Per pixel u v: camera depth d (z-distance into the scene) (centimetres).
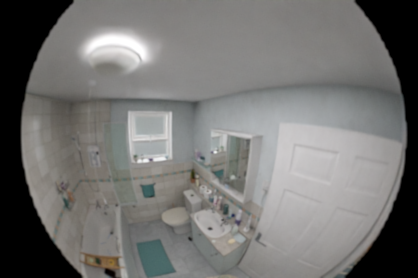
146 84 84.9
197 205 161.5
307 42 22.8
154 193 172.4
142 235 132.8
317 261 23.7
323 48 21.3
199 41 34.4
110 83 64.9
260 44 32.8
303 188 53.7
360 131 31.1
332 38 14.2
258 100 98.1
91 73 38.2
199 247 119.3
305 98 63.6
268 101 89.8
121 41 24.7
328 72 34.7
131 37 24.7
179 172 204.0
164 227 167.2
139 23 19.3
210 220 130.9
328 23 9.9
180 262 98.4
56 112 46.3
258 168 100.7
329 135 42.3
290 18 16.0
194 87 103.8
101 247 57.7
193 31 28.3
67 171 65.3
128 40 25.7
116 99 130.7
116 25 15.9
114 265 33.1
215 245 82.5
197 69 61.9
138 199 162.0
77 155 95.4
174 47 37.3
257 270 67.1
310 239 39.1
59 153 52.9
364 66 12.3
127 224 135.3
